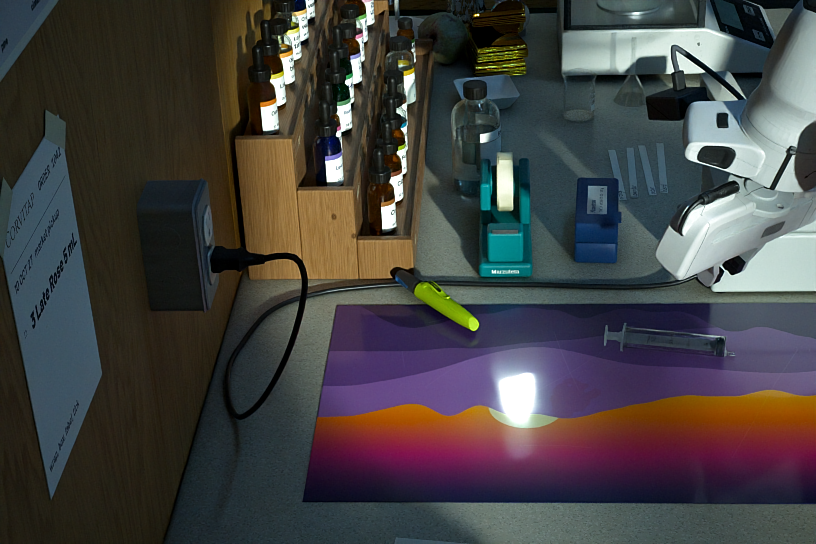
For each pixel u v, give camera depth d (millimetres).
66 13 1046
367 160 1816
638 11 2153
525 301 1643
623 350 1551
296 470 1401
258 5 1862
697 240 1342
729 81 1927
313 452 1422
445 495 1359
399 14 2348
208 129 1541
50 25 1009
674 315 1605
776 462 1382
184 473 1406
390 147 1745
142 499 1252
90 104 1104
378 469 1395
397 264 1685
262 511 1351
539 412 1463
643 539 1298
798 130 1293
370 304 1651
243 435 1451
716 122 1345
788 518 1315
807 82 1259
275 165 1632
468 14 2286
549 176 1901
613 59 2130
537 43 2286
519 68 2176
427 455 1411
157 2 1320
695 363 1525
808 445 1402
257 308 1653
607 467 1385
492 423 1450
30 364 957
